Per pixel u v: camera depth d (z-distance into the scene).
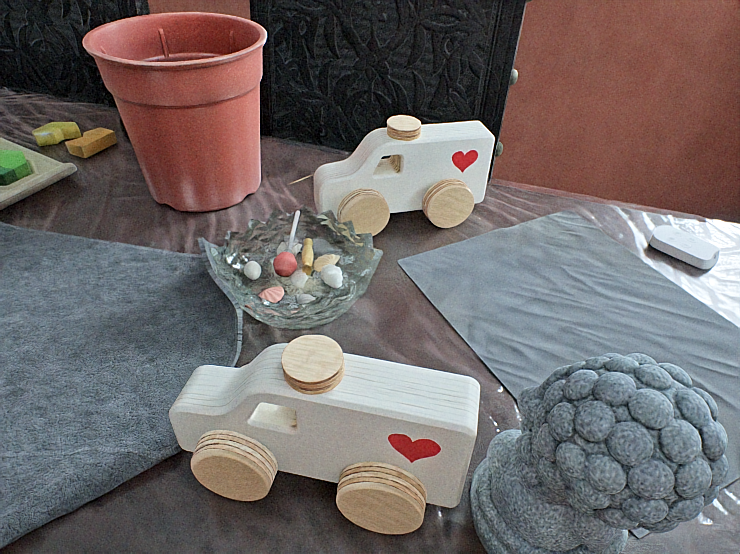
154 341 0.425
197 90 0.479
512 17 0.775
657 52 1.584
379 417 0.275
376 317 0.458
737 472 0.354
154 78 0.465
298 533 0.317
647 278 0.505
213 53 0.595
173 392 0.387
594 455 0.215
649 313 0.468
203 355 0.415
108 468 0.333
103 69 0.483
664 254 0.536
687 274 0.513
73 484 0.323
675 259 0.531
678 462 0.205
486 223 0.571
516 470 0.273
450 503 0.311
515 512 0.270
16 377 0.395
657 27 1.548
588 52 1.642
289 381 0.280
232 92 0.500
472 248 0.534
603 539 0.257
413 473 0.300
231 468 0.307
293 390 0.280
